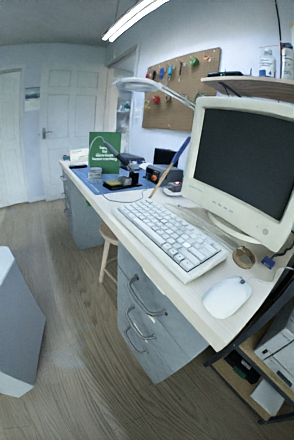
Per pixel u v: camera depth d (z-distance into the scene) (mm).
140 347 604
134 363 731
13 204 2165
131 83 514
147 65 1021
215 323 225
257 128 278
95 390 582
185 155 1059
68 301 1015
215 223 499
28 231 1621
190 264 302
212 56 560
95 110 1928
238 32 354
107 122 2145
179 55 741
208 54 570
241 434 332
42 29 718
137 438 388
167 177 762
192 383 635
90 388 587
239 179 365
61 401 497
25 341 522
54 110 1651
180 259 313
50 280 1137
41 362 644
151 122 1213
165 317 374
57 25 726
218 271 326
